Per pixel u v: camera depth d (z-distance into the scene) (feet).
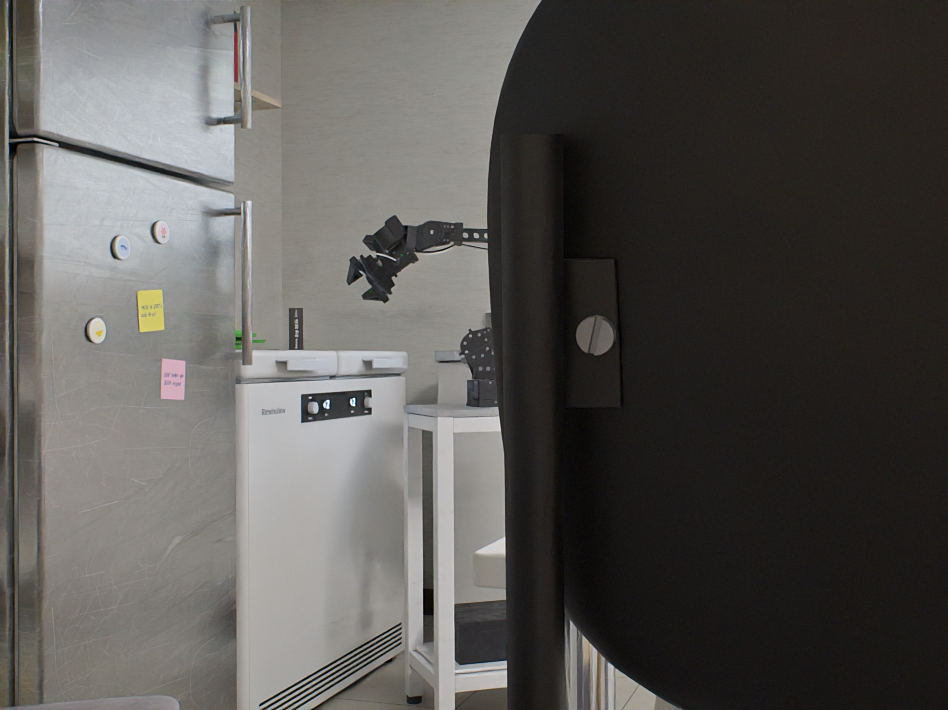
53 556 6.025
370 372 9.993
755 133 1.101
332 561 9.264
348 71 12.931
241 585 7.973
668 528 1.222
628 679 10.008
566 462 1.277
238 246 12.278
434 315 12.579
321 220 13.027
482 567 2.612
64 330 6.124
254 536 8.088
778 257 1.112
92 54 6.368
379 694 9.611
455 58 12.520
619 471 1.240
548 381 1.189
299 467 8.740
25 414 5.968
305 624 8.810
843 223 1.079
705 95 1.118
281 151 13.197
